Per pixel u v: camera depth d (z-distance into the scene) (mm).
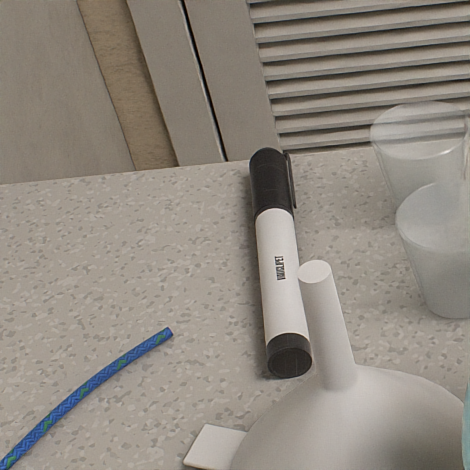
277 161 475
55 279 451
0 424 390
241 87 1234
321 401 312
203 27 1179
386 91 1258
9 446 381
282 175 468
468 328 403
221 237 462
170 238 465
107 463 370
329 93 1261
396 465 314
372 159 496
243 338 412
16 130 962
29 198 500
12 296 446
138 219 478
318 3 1175
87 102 1162
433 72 1238
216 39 1190
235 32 1185
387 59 1222
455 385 382
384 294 423
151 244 463
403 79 1238
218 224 469
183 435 377
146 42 1180
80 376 405
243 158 1303
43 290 447
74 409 392
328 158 500
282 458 320
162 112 1244
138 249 461
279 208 447
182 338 415
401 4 1172
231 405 385
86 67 1170
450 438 333
